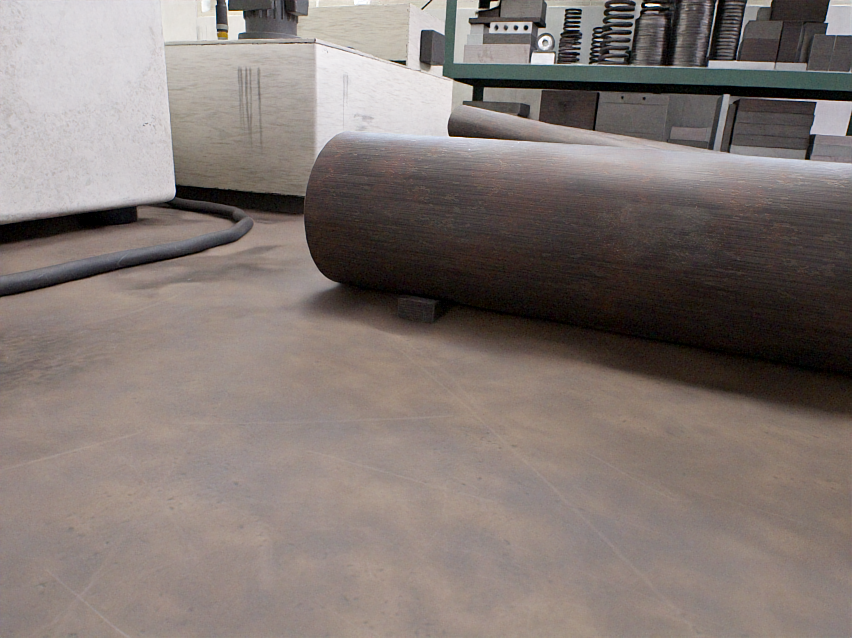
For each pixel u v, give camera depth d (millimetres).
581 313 529
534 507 297
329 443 347
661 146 1151
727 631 225
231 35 3293
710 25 1983
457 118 1334
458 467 329
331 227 591
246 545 259
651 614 232
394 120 1408
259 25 1146
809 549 273
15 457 314
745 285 443
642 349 528
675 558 264
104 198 896
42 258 743
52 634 208
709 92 2391
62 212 837
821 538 281
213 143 1189
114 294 609
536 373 463
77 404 376
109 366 435
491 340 531
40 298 584
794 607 238
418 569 251
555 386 441
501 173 524
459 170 540
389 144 588
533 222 503
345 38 1561
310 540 265
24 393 386
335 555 256
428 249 553
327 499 295
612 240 477
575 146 536
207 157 1205
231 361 456
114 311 557
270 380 427
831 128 2368
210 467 316
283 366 452
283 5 1143
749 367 498
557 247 498
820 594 245
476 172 533
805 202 429
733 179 456
